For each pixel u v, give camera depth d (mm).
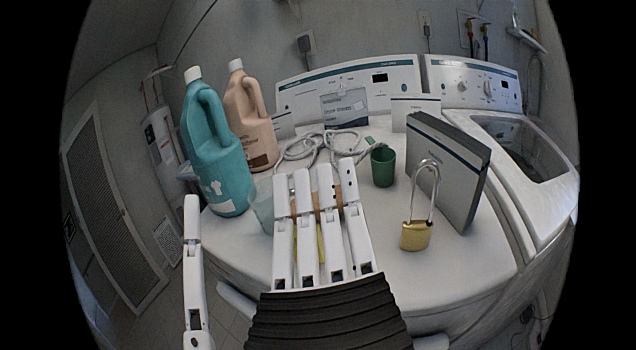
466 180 124
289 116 564
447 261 127
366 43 662
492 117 314
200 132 252
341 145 434
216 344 685
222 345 690
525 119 204
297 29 725
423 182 217
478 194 121
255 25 763
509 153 314
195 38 894
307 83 655
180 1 742
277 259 101
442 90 453
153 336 475
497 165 166
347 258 182
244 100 386
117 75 507
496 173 164
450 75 428
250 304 250
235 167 279
